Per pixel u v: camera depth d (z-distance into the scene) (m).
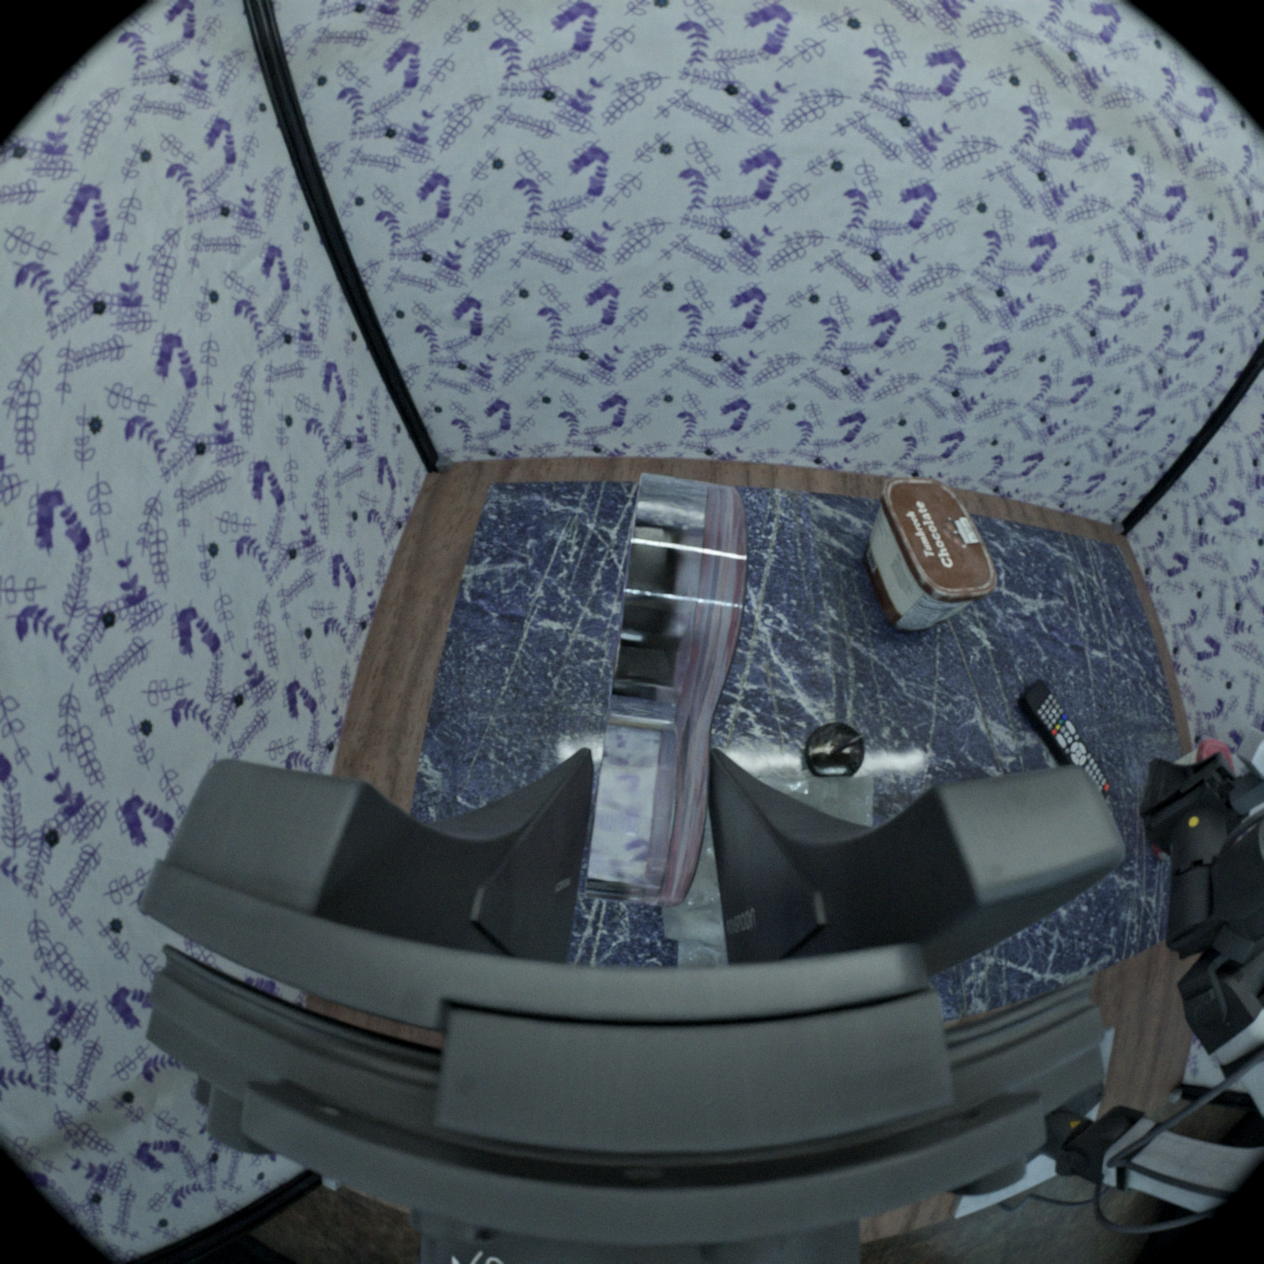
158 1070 0.150
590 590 0.584
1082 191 0.192
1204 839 0.172
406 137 0.254
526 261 0.407
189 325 0.219
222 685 0.329
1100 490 0.557
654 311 0.463
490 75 0.208
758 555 0.597
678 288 0.434
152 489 0.231
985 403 0.492
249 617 0.362
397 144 0.259
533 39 0.177
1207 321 0.218
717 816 0.123
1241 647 0.335
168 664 0.266
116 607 0.211
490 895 0.056
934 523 0.474
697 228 0.366
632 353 0.518
